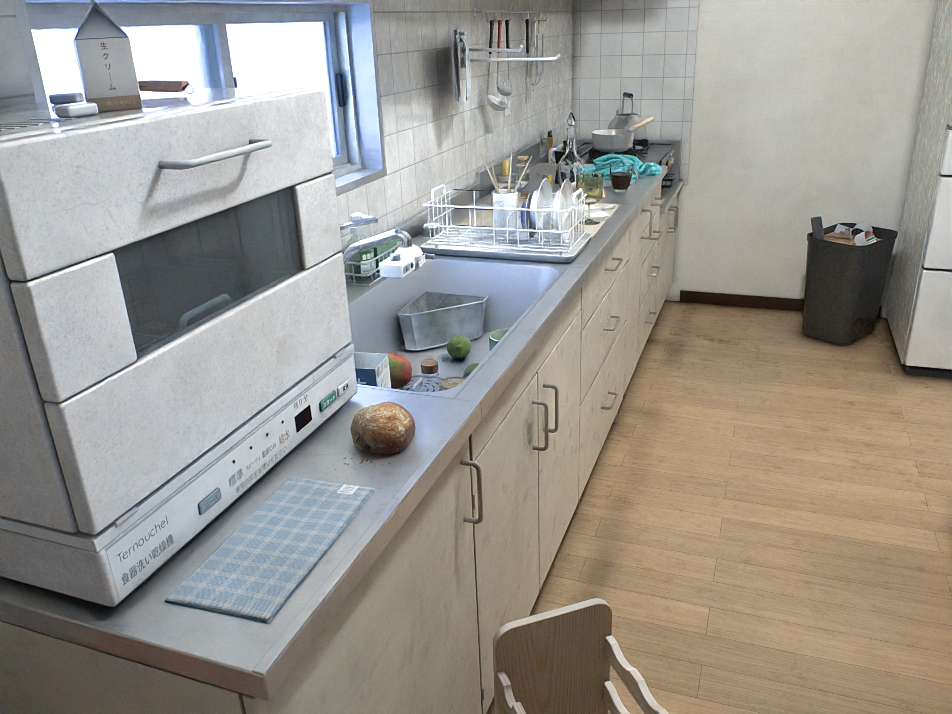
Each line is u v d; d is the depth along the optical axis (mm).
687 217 4151
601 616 1546
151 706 892
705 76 3860
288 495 1100
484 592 1565
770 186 3949
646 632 2014
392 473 1150
